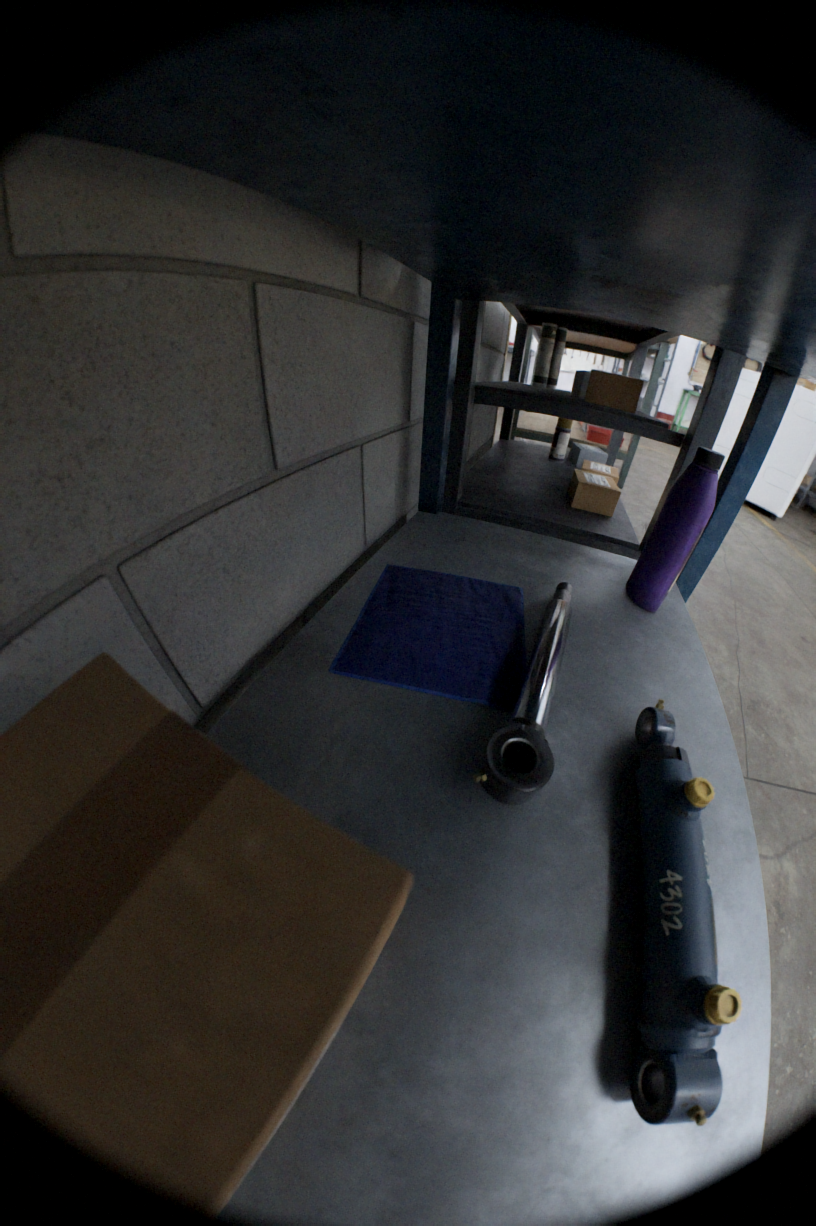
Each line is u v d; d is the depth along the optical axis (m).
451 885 0.212
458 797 0.265
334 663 0.367
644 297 0.245
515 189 0.113
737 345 0.287
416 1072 0.120
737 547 1.326
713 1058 0.085
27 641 0.153
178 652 0.285
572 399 0.644
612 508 0.822
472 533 0.637
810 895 0.302
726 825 0.233
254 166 0.088
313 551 0.459
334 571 0.531
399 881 0.087
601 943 0.177
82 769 0.098
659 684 0.367
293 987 0.062
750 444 0.393
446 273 0.292
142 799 0.094
